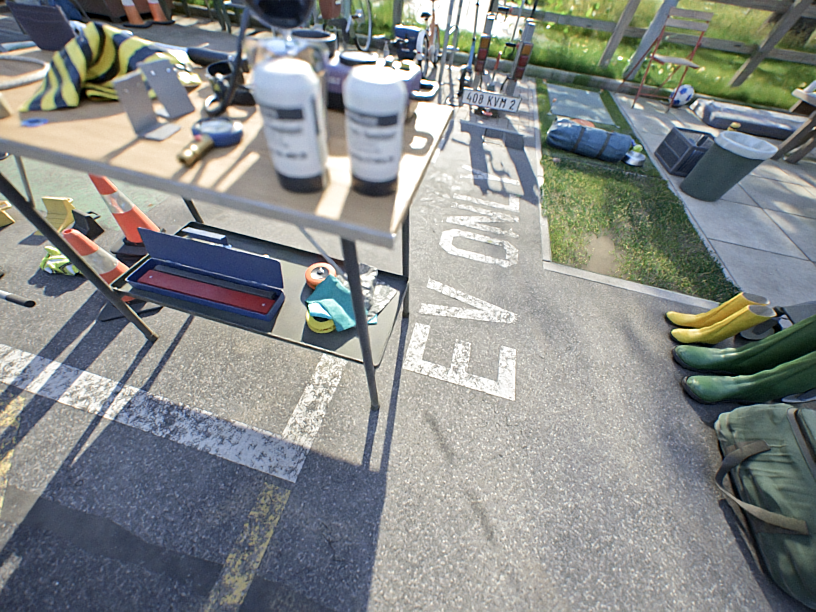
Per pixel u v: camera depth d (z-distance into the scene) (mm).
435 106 604
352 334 839
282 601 658
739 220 1925
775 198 2179
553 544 766
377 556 720
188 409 893
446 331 1160
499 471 863
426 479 833
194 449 829
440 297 1270
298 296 908
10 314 1040
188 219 1444
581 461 900
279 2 353
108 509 731
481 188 1887
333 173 401
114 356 977
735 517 842
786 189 2298
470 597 689
